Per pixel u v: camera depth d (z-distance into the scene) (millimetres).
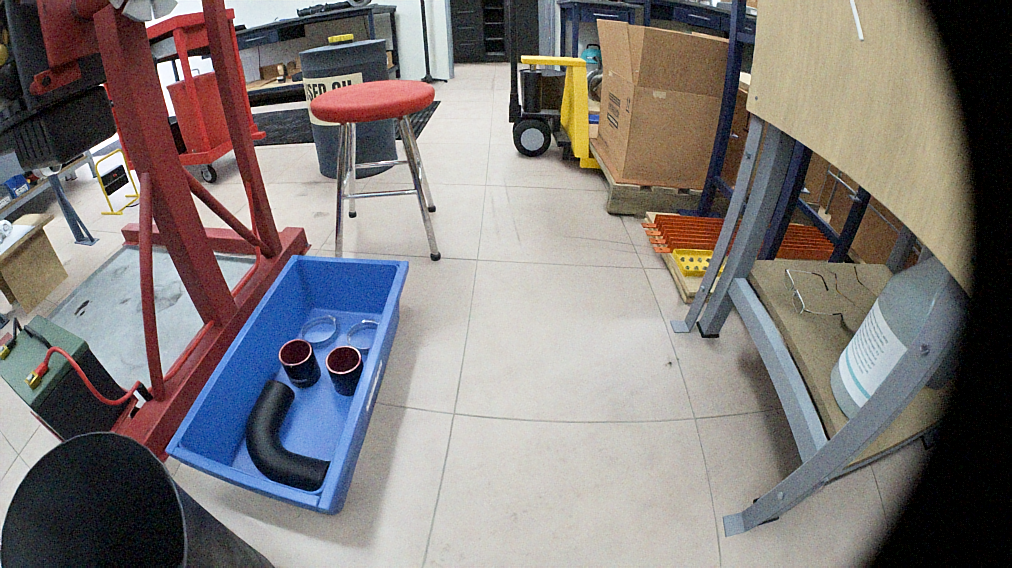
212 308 769
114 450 300
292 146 2145
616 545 391
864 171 217
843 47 215
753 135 483
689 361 654
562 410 628
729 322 713
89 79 583
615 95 1166
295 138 2243
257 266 973
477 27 4399
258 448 543
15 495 194
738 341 658
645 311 804
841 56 223
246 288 927
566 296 891
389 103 837
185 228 679
